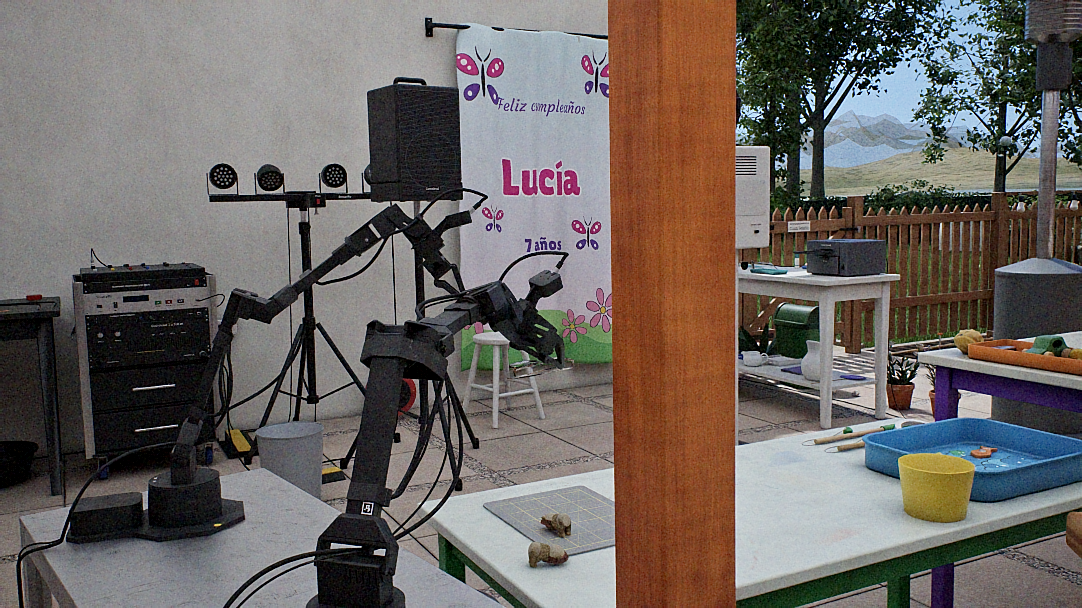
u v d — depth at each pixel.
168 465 4.138
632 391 0.999
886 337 4.647
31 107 4.209
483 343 4.725
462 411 4.183
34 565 1.743
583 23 5.475
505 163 5.249
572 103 5.393
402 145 3.662
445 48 5.092
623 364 1.012
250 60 4.625
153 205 4.477
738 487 1.787
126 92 4.381
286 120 4.731
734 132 0.963
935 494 1.566
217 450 4.379
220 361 1.703
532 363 1.624
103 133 4.351
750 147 3.834
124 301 3.851
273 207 4.738
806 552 1.455
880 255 4.623
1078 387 1.973
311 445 3.441
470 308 1.417
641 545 1.005
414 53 5.013
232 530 1.649
